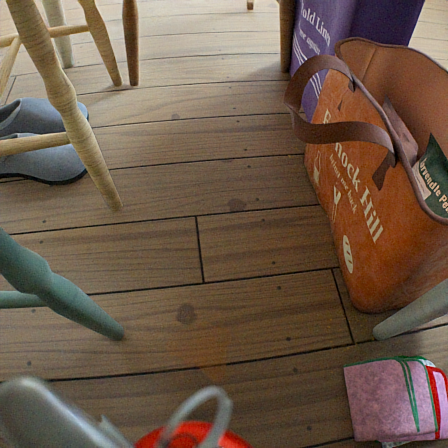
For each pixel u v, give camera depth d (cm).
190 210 67.6
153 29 104.8
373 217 47.9
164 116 81.9
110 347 53.2
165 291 58.7
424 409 46.4
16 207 66.6
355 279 55.2
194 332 55.2
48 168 66.7
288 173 73.6
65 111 48.4
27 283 31.0
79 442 12.3
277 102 86.3
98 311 44.6
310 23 71.0
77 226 64.8
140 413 48.3
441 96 53.6
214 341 54.6
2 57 96.6
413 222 39.5
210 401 49.7
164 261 61.7
